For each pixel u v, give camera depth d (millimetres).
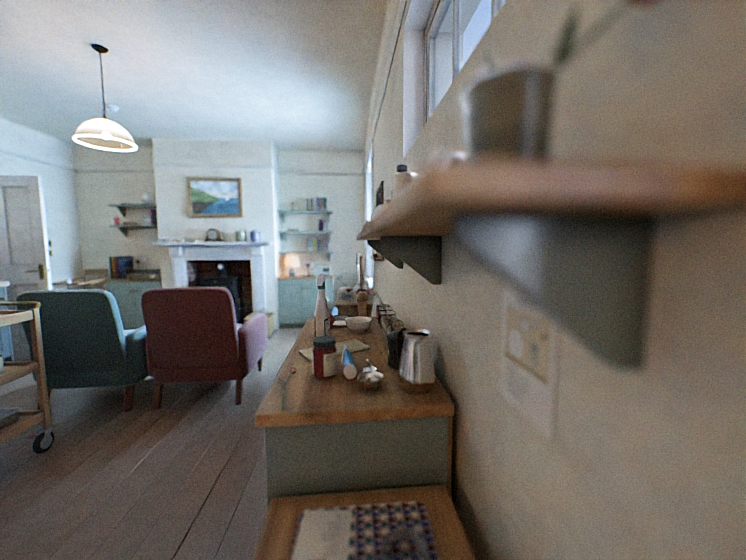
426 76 1499
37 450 1845
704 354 248
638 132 302
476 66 675
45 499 1538
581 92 375
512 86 266
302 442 753
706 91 243
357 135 4297
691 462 258
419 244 934
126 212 4718
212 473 1723
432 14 1365
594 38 353
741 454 224
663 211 254
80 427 2160
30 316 1803
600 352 291
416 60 1531
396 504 710
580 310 285
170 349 2349
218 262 4606
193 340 2342
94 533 1355
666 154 275
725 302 233
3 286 3087
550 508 443
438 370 999
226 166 4412
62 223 4386
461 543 618
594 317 287
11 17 2012
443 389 849
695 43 250
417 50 1527
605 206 220
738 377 226
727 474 232
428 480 794
